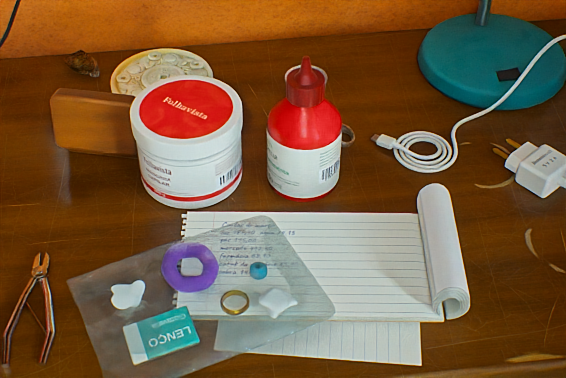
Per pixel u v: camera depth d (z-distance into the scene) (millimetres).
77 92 742
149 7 905
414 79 869
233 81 869
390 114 830
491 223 726
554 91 838
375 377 619
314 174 721
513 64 845
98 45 930
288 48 909
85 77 875
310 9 929
